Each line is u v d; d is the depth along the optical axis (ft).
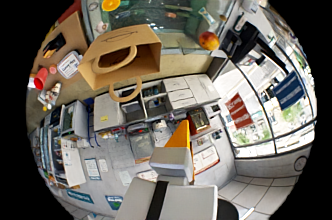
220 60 5.325
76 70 0.839
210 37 1.109
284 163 1.332
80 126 4.146
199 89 6.207
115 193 3.775
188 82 6.323
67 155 2.720
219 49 1.721
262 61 1.471
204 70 7.088
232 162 5.879
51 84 0.610
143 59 1.041
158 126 5.256
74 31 0.352
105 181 4.028
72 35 0.377
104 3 0.270
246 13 0.598
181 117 5.948
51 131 2.503
